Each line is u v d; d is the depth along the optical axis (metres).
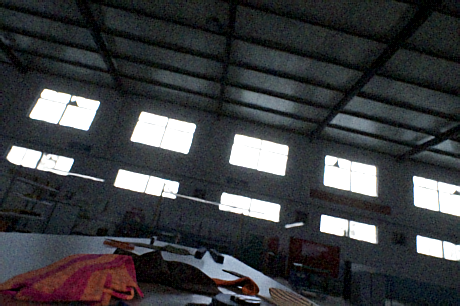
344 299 8.006
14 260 0.435
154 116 15.121
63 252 0.630
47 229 8.268
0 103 13.814
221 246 8.667
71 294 0.280
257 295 0.494
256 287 0.582
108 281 0.333
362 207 14.794
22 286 0.292
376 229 14.574
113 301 0.324
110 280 0.337
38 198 6.824
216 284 0.566
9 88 14.156
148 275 0.473
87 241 1.038
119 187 13.396
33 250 0.569
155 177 13.934
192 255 1.523
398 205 14.849
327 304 6.357
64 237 1.004
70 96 14.838
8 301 0.253
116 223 12.806
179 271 0.502
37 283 0.274
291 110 13.769
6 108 13.886
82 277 0.308
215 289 0.535
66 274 0.306
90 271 0.323
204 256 1.704
